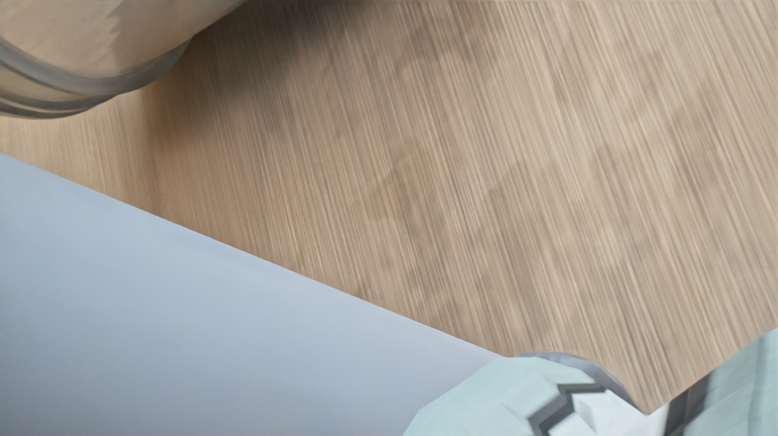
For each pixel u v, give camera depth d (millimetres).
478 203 199
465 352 115
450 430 71
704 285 173
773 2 175
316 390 98
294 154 225
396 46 216
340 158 218
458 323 197
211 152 238
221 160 236
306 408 97
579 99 191
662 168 181
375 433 101
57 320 84
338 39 224
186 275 94
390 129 213
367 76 218
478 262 197
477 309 195
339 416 99
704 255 174
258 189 229
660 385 174
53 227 88
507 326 191
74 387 84
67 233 88
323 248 216
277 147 228
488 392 73
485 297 194
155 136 249
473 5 207
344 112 220
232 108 237
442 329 198
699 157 177
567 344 184
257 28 237
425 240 204
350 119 219
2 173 89
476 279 196
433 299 200
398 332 109
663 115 182
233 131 236
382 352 105
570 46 194
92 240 90
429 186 205
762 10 176
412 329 112
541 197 192
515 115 198
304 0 231
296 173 224
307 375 98
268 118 231
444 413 73
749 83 175
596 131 189
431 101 209
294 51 230
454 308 198
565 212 189
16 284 83
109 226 92
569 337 184
